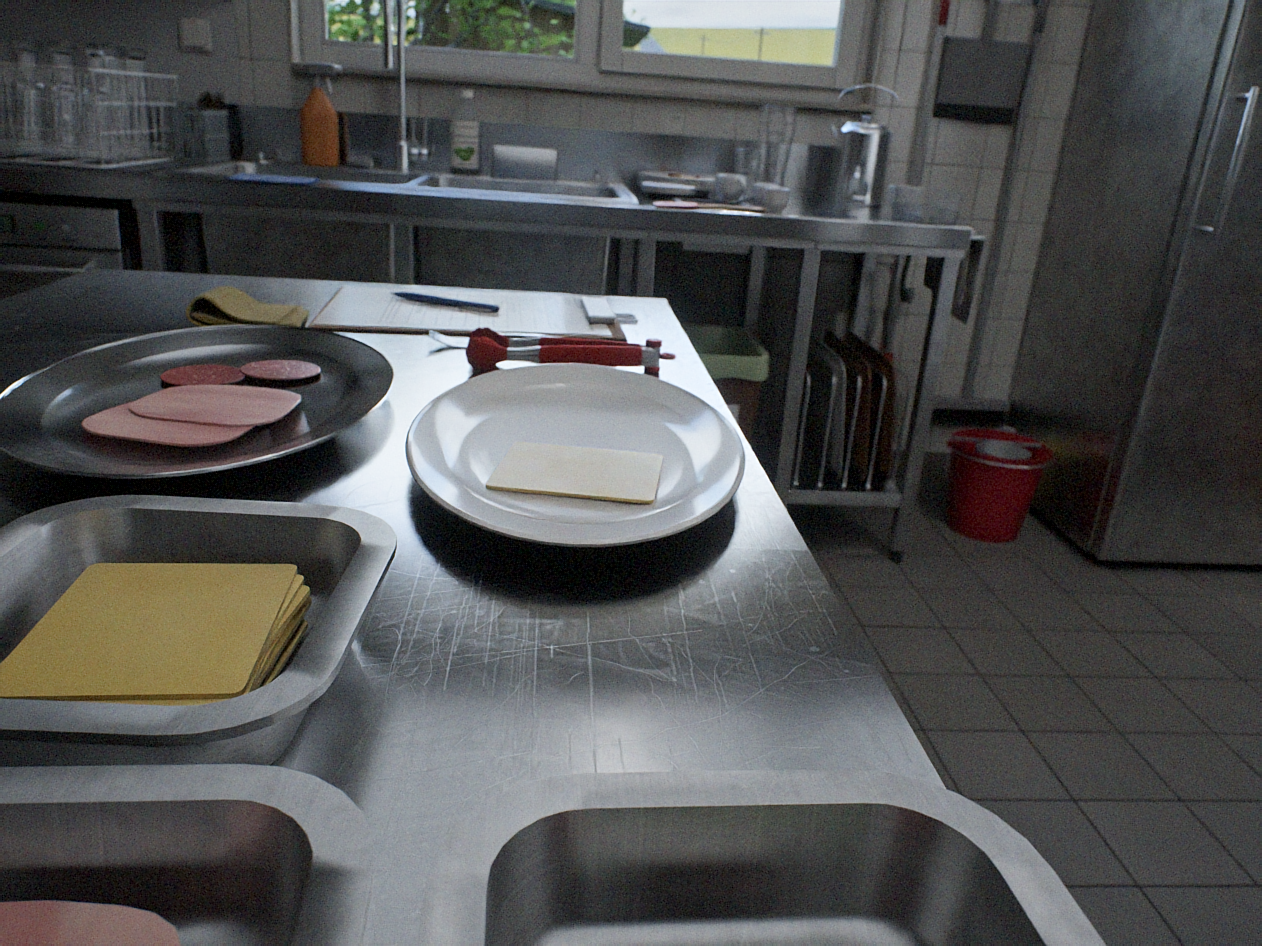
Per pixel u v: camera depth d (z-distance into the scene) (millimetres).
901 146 2892
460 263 2373
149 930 237
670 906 274
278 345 838
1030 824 1659
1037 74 2849
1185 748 1902
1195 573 2700
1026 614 2396
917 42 2793
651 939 270
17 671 333
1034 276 3064
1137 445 2520
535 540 476
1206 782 1803
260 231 2310
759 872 274
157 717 288
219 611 380
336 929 219
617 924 271
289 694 303
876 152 2659
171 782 261
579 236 2368
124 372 741
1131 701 2050
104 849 256
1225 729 1974
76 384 694
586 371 798
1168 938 1439
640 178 2677
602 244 2381
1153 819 1693
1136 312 2512
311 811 254
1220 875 1572
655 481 588
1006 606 2433
